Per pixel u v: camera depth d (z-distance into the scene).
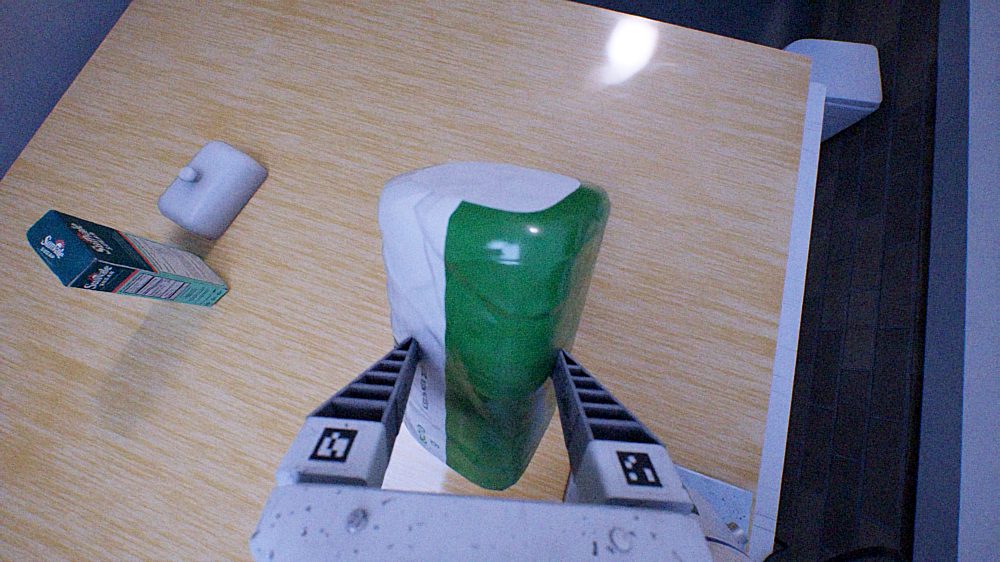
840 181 1.053
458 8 0.610
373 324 0.475
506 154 0.534
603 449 0.129
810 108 0.541
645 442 0.140
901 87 0.954
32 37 0.583
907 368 0.723
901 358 0.740
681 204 0.504
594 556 0.090
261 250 0.507
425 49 0.589
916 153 0.854
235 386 0.460
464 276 0.143
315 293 0.488
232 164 0.485
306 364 0.464
